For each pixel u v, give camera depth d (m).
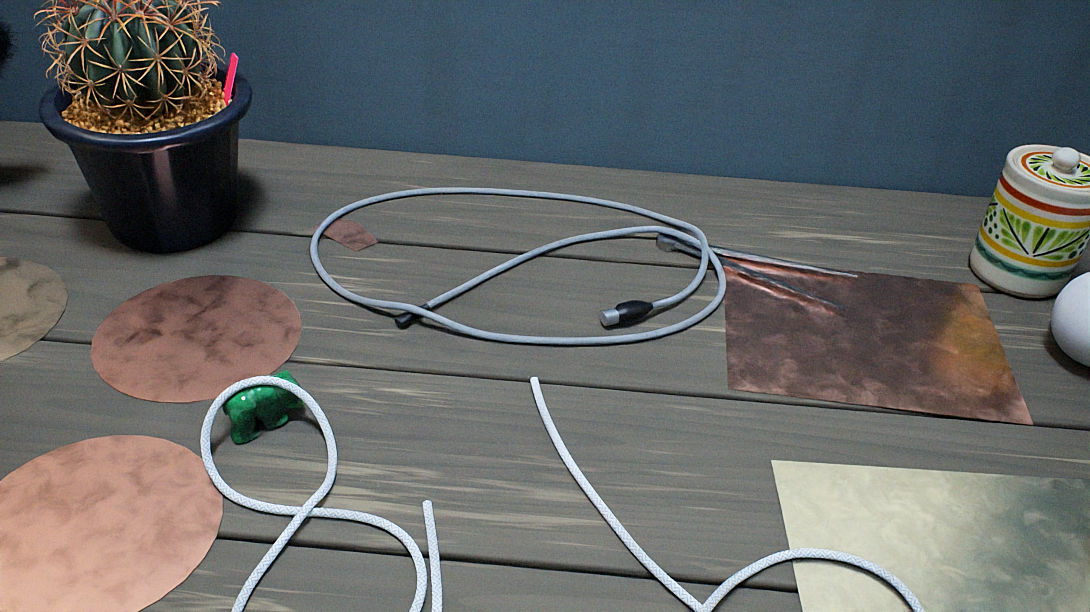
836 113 0.842
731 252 0.772
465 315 0.703
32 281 0.710
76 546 0.526
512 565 0.535
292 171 0.853
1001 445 0.621
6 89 0.891
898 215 0.841
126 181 0.694
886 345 0.696
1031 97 0.820
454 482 0.576
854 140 0.857
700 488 0.581
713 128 0.860
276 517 0.549
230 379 0.636
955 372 0.676
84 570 0.514
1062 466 0.609
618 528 0.547
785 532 0.557
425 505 0.554
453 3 0.809
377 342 0.675
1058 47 0.792
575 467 0.582
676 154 0.879
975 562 0.545
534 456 0.595
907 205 0.855
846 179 0.881
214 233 0.759
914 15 0.785
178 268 0.733
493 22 0.816
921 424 0.634
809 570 0.536
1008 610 0.521
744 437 0.617
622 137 0.873
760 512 0.568
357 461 0.585
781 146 0.866
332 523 0.547
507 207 0.822
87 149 0.667
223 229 0.768
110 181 0.698
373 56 0.843
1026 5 0.773
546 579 0.524
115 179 0.695
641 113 0.857
